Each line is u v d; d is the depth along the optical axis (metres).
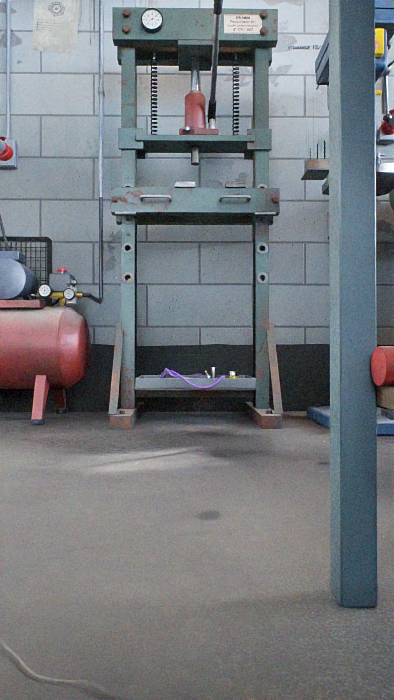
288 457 1.256
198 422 1.900
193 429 1.723
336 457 0.527
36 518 0.790
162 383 1.806
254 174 1.975
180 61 2.011
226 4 2.281
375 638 0.456
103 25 2.238
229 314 2.266
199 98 1.950
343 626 0.477
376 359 0.491
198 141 1.934
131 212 1.861
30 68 2.264
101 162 2.222
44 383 1.880
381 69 1.733
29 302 1.907
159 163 2.269
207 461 1.209
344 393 0.514
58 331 1.863
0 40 2.262
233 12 1.907
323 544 0.682
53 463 1.188
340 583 0.514
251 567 0.608
